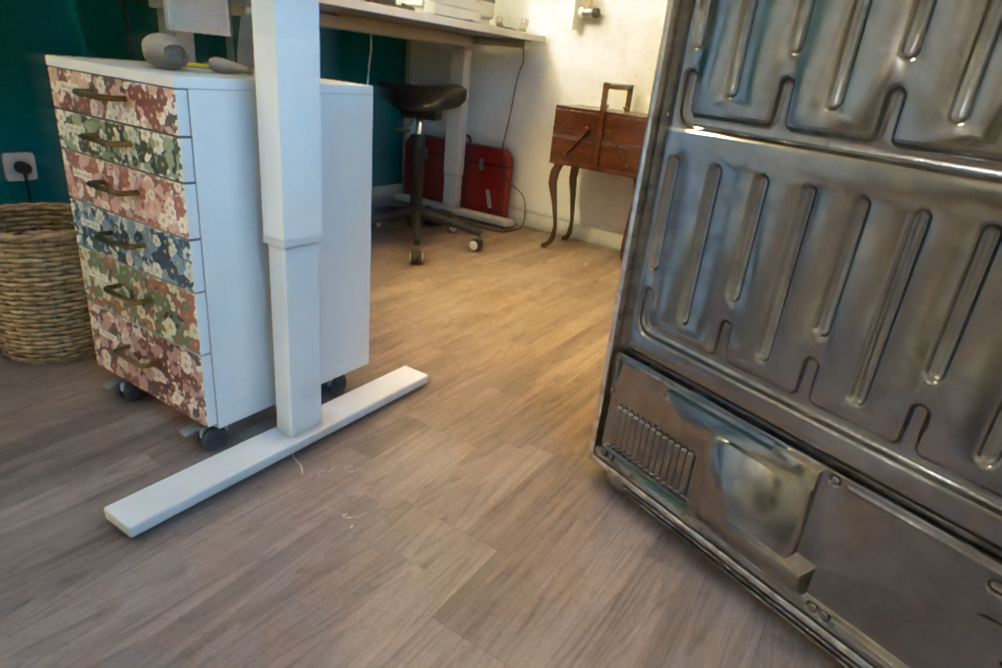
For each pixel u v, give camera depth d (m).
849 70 0.730
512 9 2.793
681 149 0.927
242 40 1.213
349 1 1.801
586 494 1.154
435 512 1.066
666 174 0.958
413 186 2.482
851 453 0.787
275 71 0.924
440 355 1.633
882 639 0.797
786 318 0.831
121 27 2.061
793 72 0.775
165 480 1.026
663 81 0.949
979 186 0.638
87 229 1.136
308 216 1.047
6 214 1.436
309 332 1.130
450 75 2.898
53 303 1.335
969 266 0.660
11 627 0.787
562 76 2.755
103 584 0.861
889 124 0.707
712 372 0.941
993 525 0.673
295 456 1.171
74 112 1.056
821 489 0.834
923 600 0.749
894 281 0.724
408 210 2.513
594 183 2.814
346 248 1.252
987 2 0.614
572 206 2.796
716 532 0.965
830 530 0.832
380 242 2.547
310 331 1.132
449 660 0.806
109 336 1.205
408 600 0.888
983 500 0.686
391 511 1.057
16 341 1.358
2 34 1.812
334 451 1.198
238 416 1.148
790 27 0.770
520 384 1.528
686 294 0.967
